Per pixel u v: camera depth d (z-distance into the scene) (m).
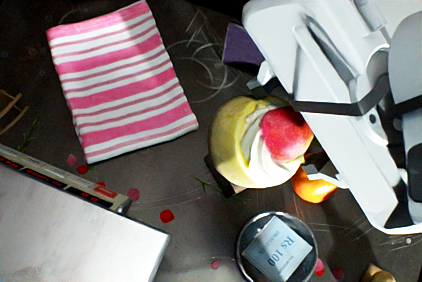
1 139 0.758
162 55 0.798
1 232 0.586
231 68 0.819
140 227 0.597
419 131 0.272
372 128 0.325
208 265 0.710
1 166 0.613
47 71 0.801
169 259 0.710
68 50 0.795
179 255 0.713
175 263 0.709
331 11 0.311
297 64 0.353
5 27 0.825
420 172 0.272
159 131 0.760
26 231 0.588
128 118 0.766
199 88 0.804
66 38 0.799
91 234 0.591
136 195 0.738
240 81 0.812
